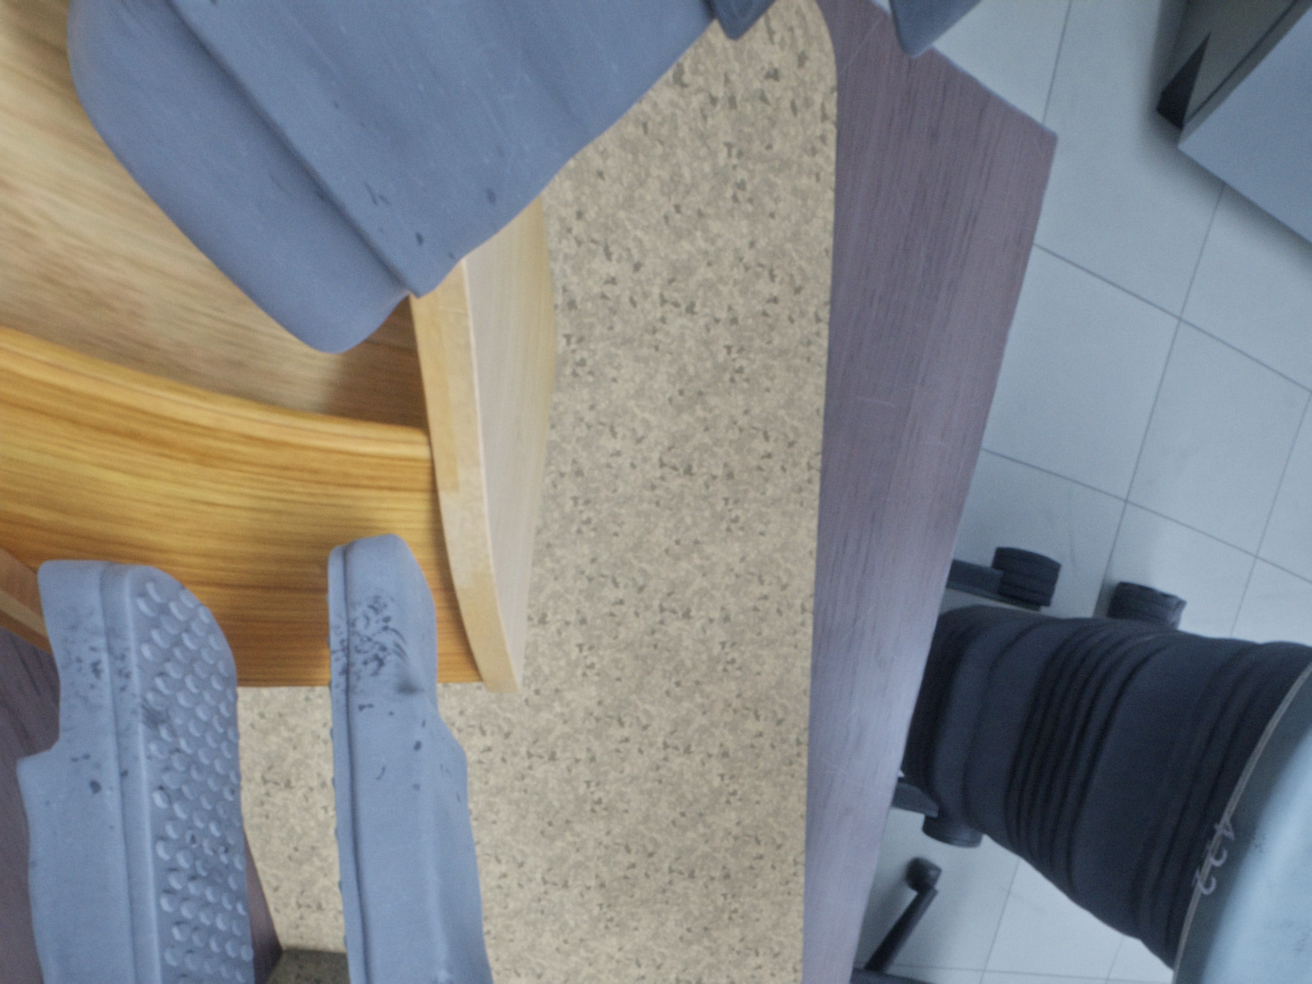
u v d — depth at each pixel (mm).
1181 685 623
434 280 84
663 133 301
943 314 373
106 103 82
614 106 64
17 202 102
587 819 467
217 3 68
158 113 81
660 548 398
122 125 83
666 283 328
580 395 343
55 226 103
